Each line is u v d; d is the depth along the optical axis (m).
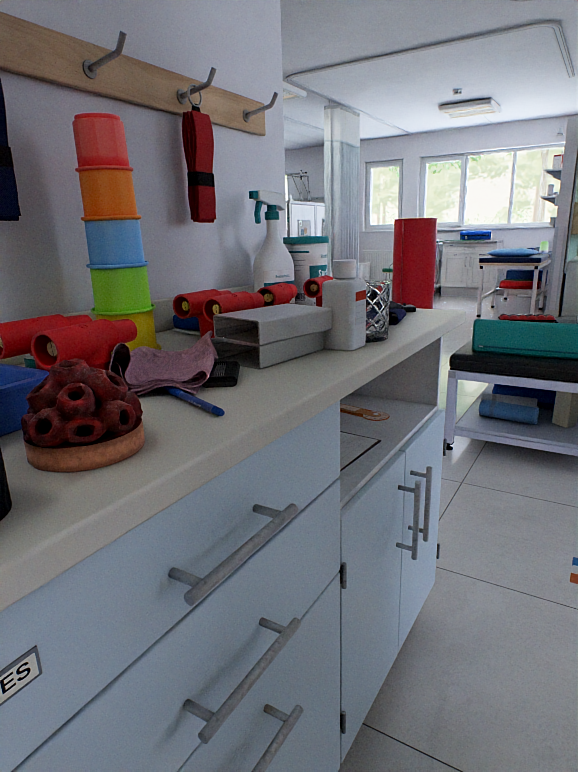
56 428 0.397
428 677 1.192
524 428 2.329
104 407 0.418
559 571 1.548
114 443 0.417
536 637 1.301
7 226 0.753
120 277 0.761
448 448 2.422
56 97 0.792
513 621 1.356
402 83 5.412
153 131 0.961
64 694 0.373
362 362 0.731
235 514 0.532
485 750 1.022
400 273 5.533
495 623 1.350
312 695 0.765
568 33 4.145
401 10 3.631
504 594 1.457
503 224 7.992
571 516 1.841
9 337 0.589
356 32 4.007
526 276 7.044
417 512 0.988
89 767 0.403
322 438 0.686
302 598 0.694
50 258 0.816
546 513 1.865
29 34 0.730
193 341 0.912
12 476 0.404
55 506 0.356
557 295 5.921
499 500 1.963
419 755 1.015
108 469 0.412
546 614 1.377
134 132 0.924
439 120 7.267
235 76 1.137
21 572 0.302
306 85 5.391
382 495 0.925
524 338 2.191
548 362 2.117
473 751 1.020
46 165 0.792
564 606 1.404
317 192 9.346
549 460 2.291
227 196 1.164
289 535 0.640
